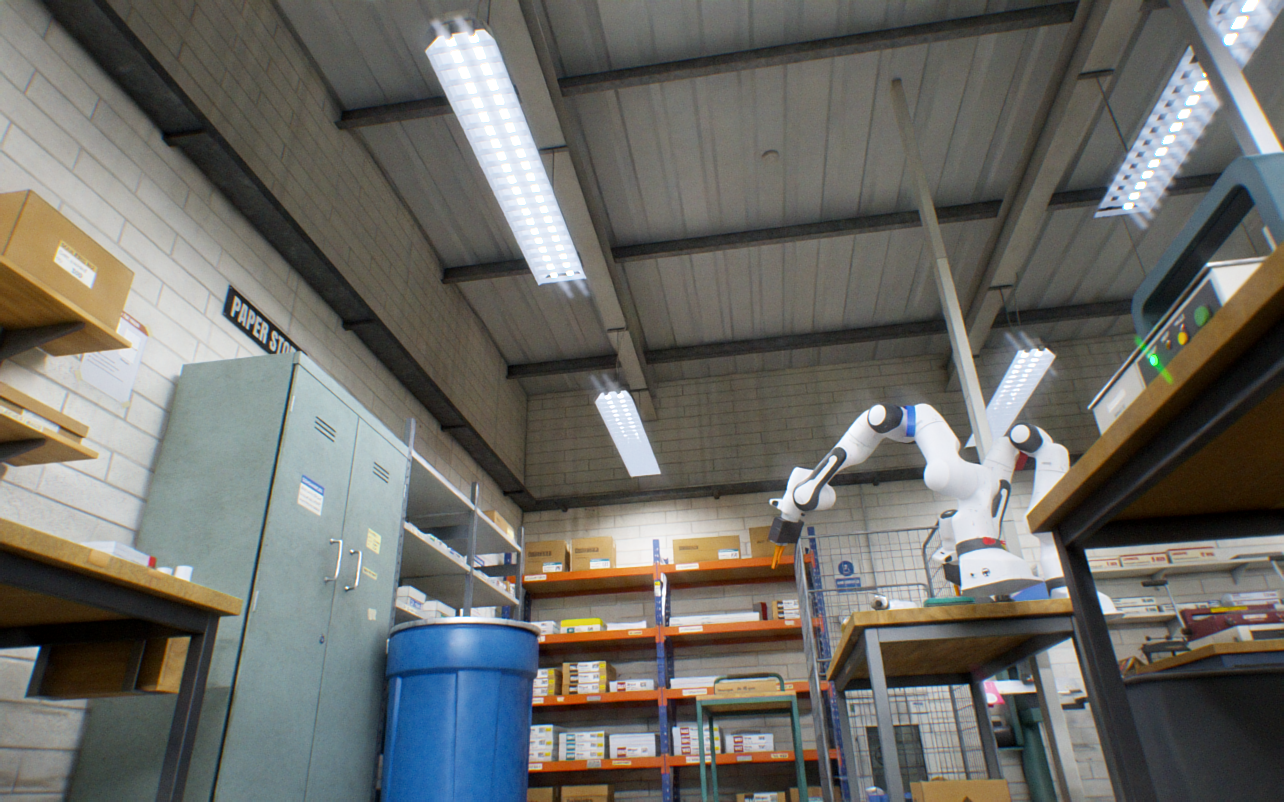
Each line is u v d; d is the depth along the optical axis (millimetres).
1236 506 1516
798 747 3609
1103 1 3634
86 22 2477
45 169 2382
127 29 2545
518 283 5913
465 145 4601
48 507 2277
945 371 6986
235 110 3362
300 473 2711
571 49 4031
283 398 2712
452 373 5610
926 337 6856
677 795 5786
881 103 4469
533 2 3816
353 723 2891
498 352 6749
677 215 5282
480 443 5568
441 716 2843
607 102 4387
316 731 2646
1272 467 1322
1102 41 3625
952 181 5049
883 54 4167
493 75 2852
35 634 1927
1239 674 1480
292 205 3735
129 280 2341
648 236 5472
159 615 1715
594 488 6996
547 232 3678
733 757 5293
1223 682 1486
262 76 3592
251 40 3534
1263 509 1541
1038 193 4562
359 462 3132
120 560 1583
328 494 2877
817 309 6402
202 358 2997
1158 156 3358
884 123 4579
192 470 2637
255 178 3167
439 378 5357
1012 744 5452
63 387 2371
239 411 2715
